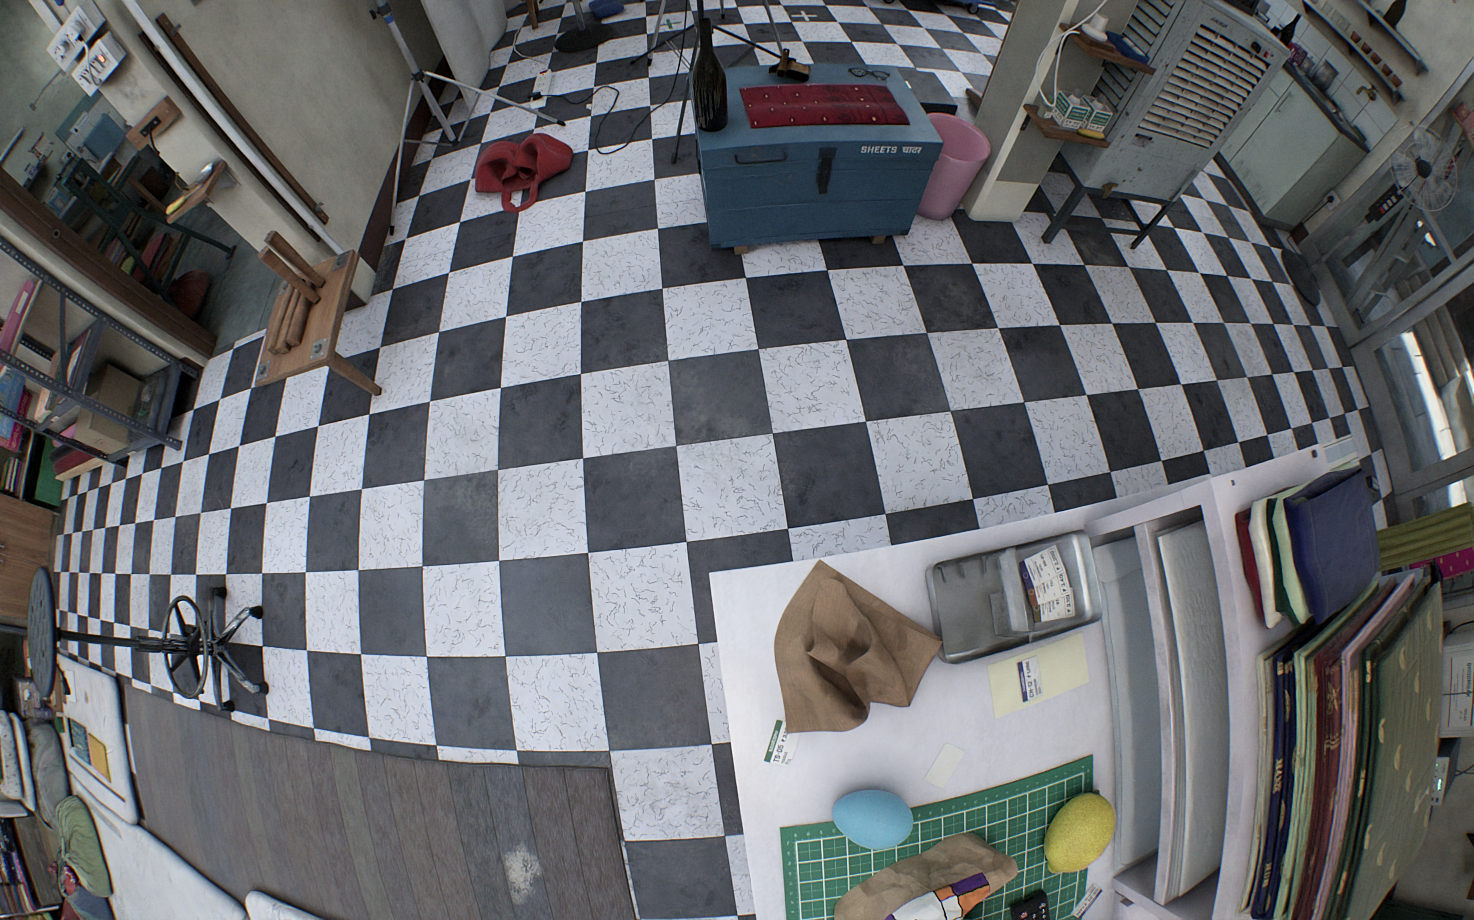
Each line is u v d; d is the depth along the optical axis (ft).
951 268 4.736
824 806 1.356
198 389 4.783
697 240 4.908
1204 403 4.200
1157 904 0.852
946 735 1.407
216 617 3.573
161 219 3.868
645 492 4.127
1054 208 5.042
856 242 4.851
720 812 3.319
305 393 4.600
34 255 1.575
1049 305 4.590
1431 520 1.167
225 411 4.620
